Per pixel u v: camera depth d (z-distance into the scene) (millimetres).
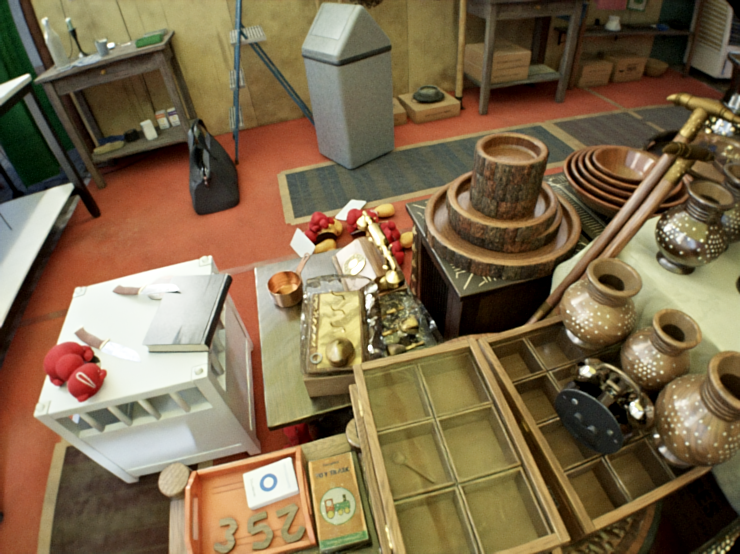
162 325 937
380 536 490
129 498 1095
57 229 2222
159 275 1132
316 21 2020
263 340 959
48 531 1017
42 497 1097
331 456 734
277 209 2122
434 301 1061
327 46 1931
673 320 533
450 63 2986
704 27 2916
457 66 2673
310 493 687
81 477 1145
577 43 2764
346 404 818
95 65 2010
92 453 974
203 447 1087
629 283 579
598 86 3048
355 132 2199
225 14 2402
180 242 1991
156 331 925
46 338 1592
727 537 395
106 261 1941
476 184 856
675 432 454
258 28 2298
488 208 862
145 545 997
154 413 921
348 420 1085
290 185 2289
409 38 2789
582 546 510
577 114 2672
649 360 535
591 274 585
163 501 1086
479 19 2799
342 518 625
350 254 1079
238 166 2526
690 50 2991
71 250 2048
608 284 625
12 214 1956
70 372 814
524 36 2958
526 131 2525
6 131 2040
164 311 971
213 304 981
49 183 2708
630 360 559
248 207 2163
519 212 849
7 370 1479
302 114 2986
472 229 848
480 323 929
